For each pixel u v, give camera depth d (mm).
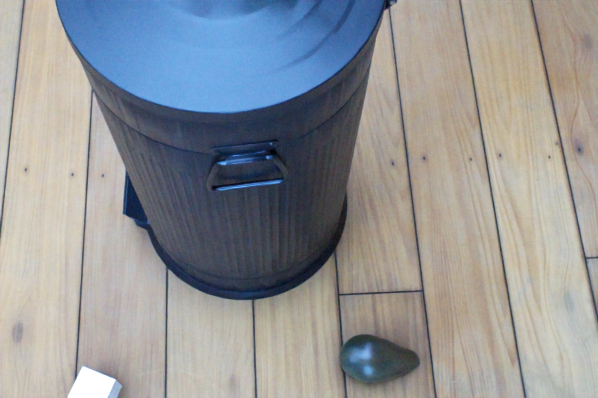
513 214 1218
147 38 663
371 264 1181
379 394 1105
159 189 851
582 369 1125
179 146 718
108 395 1050
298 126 708
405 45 1337
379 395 1105
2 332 1129
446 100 1296
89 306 1147
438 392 1108
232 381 1108
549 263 1187
